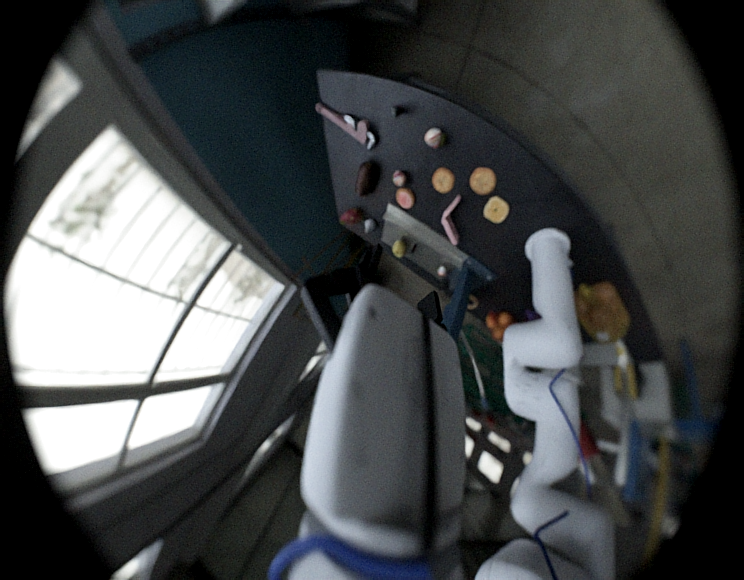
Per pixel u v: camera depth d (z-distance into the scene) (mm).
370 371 56
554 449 112
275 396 1910
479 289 604
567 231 228
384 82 261
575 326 153
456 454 51
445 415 61
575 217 198
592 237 184
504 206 310
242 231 716
